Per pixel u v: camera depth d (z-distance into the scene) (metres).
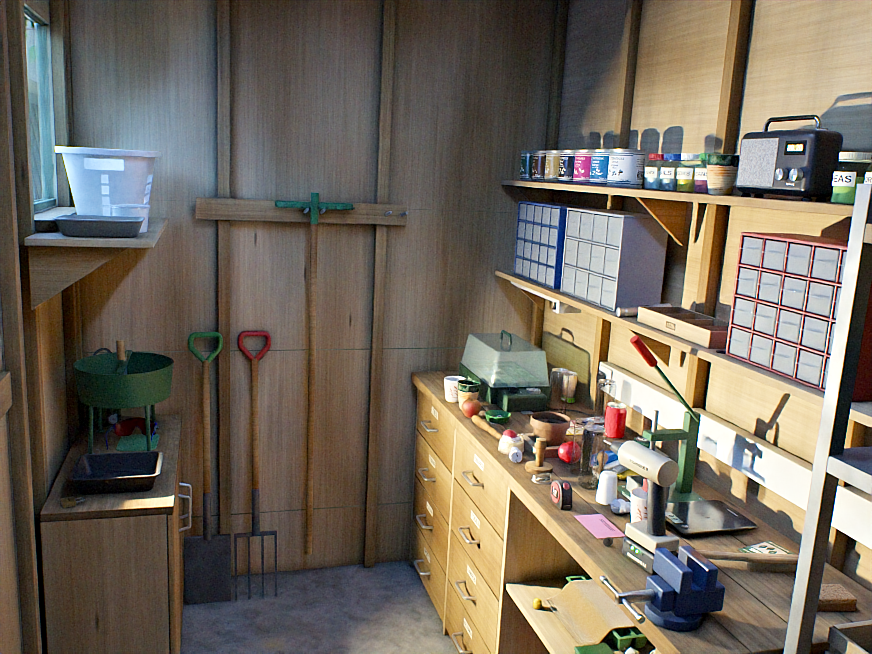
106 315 3.029
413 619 3.128
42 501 2.325
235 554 3.188
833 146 1.702
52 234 2.181
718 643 1.487
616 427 2.606
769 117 2.072
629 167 2.453
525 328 3.513
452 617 2.921
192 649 2.863
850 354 1.266
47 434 2.551
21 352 2.036
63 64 2.669
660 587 1.530
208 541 3.150
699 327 2.027
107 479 2.338
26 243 2.063
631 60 2.704
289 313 3.217
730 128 2.191
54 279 2.139
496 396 2.942
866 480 1.224
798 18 1.966
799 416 1.975
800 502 1.911
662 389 2.547
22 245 2.167
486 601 2.559
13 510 2.105
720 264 2.274
